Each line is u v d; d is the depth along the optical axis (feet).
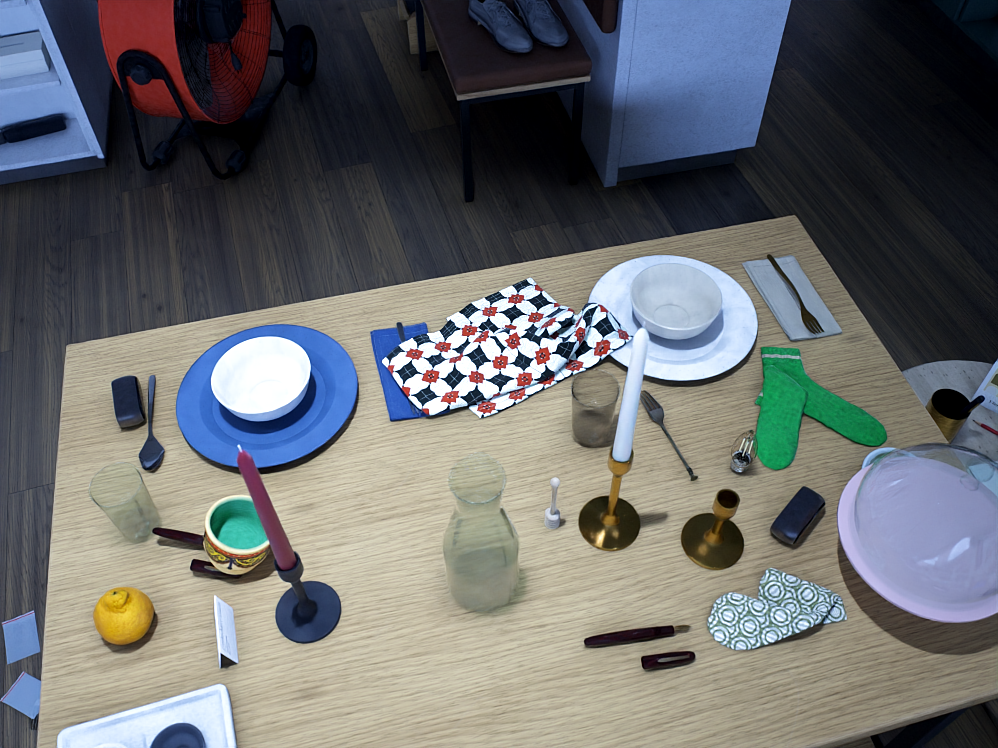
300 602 3.593
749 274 4.924
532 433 4.273
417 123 9.996
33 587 6.472
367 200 9.168
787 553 3.859
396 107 10.195
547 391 4.432
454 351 4.574
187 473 4.144
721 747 3.348
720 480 4.097
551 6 8.741
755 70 8.562
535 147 9.700
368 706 3.460
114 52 8.181
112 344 4.652
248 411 4.107
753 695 3.471
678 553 3.865
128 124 10.059
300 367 4.400
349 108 10.193
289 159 9.611
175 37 7.973
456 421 4.321
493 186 9.290
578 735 3.383
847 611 3.686
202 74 9.226
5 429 7.377
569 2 9.188
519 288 4.857
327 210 9.077
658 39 8.039
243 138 9.669
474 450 4.214
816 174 9.384
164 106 8.705
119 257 8.675
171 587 3.781
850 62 10.737
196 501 4.049
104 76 9.970
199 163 9.589
